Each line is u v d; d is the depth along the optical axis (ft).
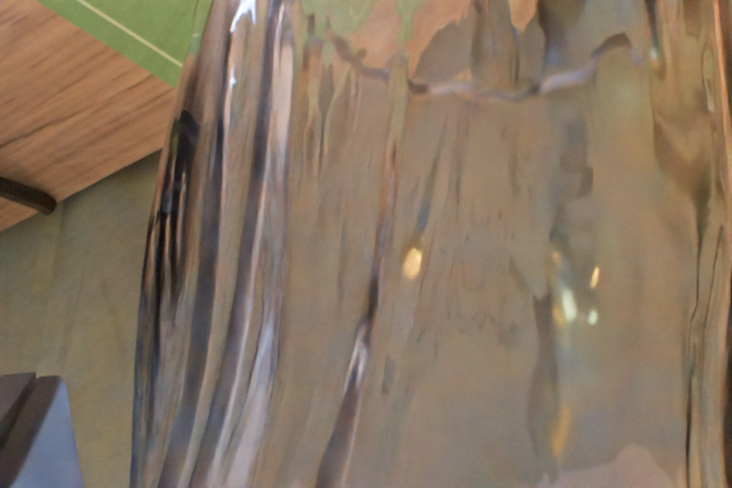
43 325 2.203
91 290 2.122
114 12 1.711
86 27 1.733
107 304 2.082
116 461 1.914
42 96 1.933
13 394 0.342
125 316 2.042
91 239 2.181
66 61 1.874
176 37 1.744
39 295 2.224
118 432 1.938
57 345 2.115
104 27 1.732
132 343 2.004
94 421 1.981
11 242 2.323
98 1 1.696
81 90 1.921
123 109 1.951
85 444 1.971
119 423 1.945
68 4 1.701
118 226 2.151
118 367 2.000
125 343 2.014
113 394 1.981
